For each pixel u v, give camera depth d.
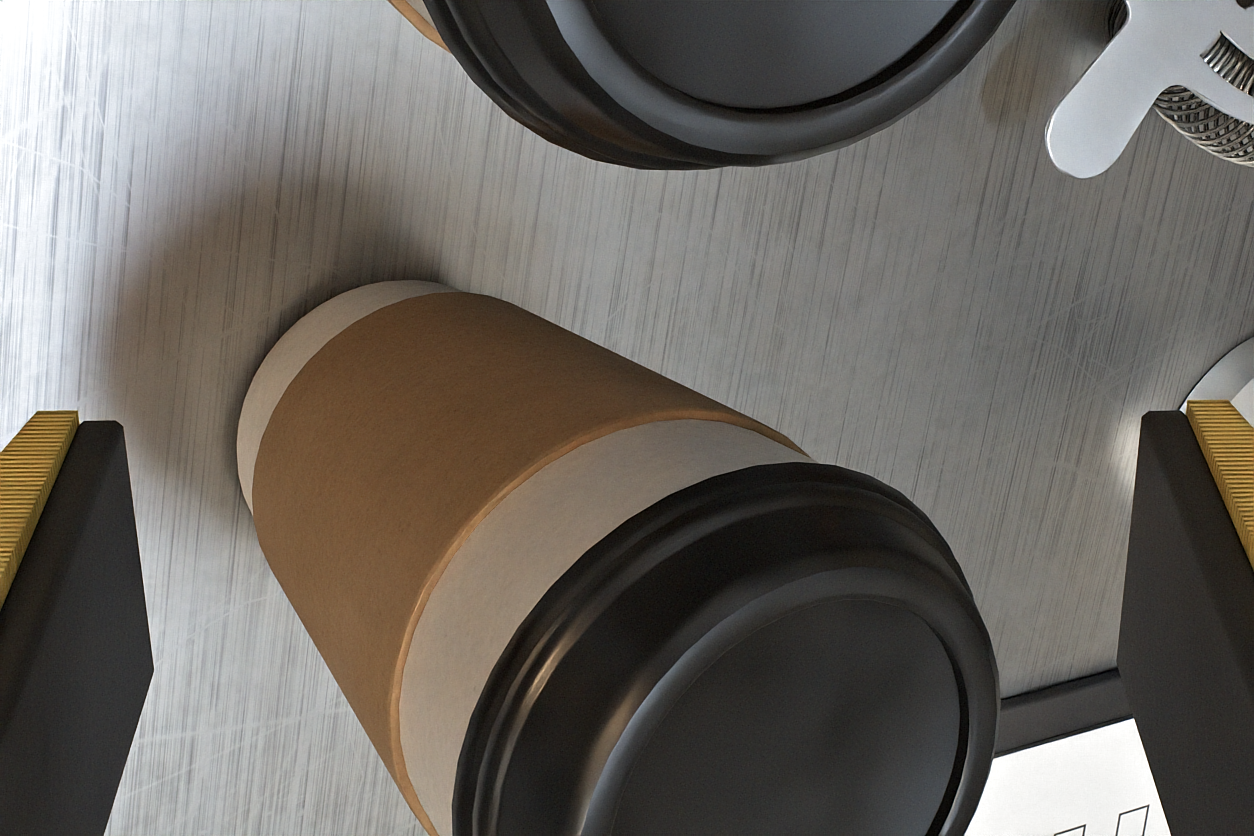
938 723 0.265
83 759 0.098
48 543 0.096
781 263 0.364
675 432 0.265
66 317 0.308
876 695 0.258
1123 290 0.404
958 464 0.400
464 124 0.327
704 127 0.214
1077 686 0.434
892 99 0.222
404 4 0.233
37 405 0.311
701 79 0.215
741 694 0.246
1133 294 0.406
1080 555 0.424
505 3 0.204
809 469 0.254
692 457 0.258
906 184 0.371
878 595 0.249
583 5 0.204
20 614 0.092
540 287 0.344
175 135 0.306
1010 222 0.385
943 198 0.376
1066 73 0.379
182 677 0.339
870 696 0.257
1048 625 0.427
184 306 0.316
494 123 0.329
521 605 0.248
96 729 0.100
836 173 0.363
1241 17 0.365
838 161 0.362
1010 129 0.377
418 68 0.320
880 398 0.386
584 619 0.242
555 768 0.239
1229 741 0.090
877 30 0.221
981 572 0.413
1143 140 0.393
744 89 0.217
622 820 0.243
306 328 0.319
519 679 0.243
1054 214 0.389
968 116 0.372
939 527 0.404
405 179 0.326
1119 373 0.411
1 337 0.305
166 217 0.310
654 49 0.211
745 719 0.248
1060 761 0.437
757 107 0.219
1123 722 0.442
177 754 0.343
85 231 0.305
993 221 0.383
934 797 0.269
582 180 0.340
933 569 0.254
